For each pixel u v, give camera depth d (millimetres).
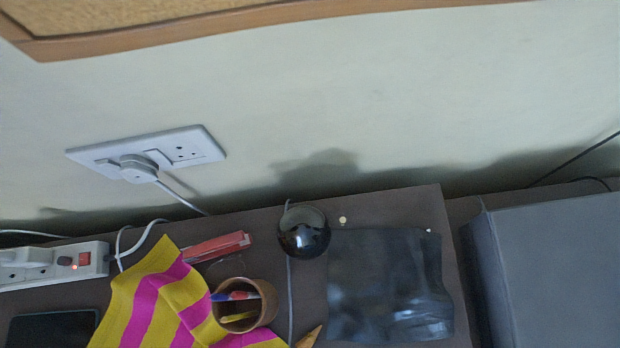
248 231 541
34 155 343
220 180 513
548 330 470
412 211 546
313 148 455
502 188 839
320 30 243
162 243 535
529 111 422
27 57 221
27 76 237
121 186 466
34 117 282
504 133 488
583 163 708
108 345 497
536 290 485
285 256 531
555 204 516
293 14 209
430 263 508
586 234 504
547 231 506
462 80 335
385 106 372
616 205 515
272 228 542
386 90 340
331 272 511
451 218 676
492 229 512
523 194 686
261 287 443
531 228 507
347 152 486
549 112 431
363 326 489
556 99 396
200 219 546
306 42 254
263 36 240
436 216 544
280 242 439
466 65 310
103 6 182
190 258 503
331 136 428
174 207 603
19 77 237
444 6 217
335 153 483
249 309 505
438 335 496
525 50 294
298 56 269
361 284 503
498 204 682
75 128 308
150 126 330
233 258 530
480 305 596
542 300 481
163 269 523
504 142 524
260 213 547
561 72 337
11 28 186
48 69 232
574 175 808
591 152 634
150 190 501
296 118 370
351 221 543
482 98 377
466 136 483
